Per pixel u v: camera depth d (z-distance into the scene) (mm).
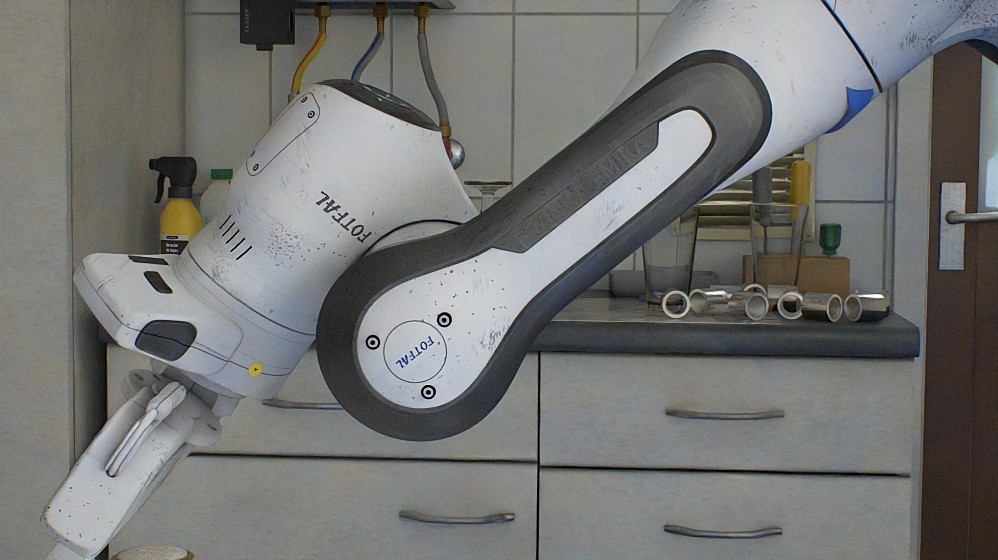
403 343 802
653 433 2254
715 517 2255
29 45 2228
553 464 2271
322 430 2293
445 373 806
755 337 2204
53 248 2245
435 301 803
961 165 2858
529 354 2262
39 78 2230
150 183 2613
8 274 2253
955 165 2859
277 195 882
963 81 2848
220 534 2316
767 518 2249
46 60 2228
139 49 2546
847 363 2226
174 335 877
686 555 2262
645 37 2732
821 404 2232
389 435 839
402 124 882
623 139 811
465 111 2766
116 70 2436
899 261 2710
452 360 805
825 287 2619
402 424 822
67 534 856
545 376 2261
